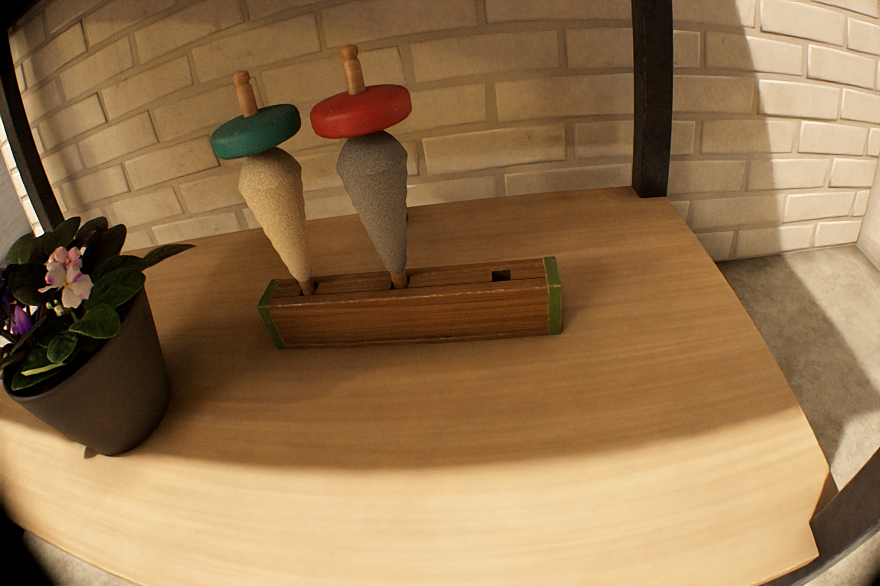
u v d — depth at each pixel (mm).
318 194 662
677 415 314
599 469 291
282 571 244
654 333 388
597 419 326
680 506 254
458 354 400
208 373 408
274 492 298
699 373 342
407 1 504
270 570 244
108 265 331
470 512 277
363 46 539
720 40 516
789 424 281
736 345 358
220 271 561
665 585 210
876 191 621
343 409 362
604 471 289
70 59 486
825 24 472
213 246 622
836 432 420
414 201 670
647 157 549
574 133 611
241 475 310
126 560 233
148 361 330
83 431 274
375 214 340
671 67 478
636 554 233
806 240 708
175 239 698
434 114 595
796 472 246
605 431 316
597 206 577
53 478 287
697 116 589
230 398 379
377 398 369
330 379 391
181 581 227
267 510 285
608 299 433
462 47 542
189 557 245
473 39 536
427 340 412
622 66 552
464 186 658
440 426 340
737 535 224
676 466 279
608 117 597
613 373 359
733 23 499
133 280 303
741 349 353
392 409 358
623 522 254
